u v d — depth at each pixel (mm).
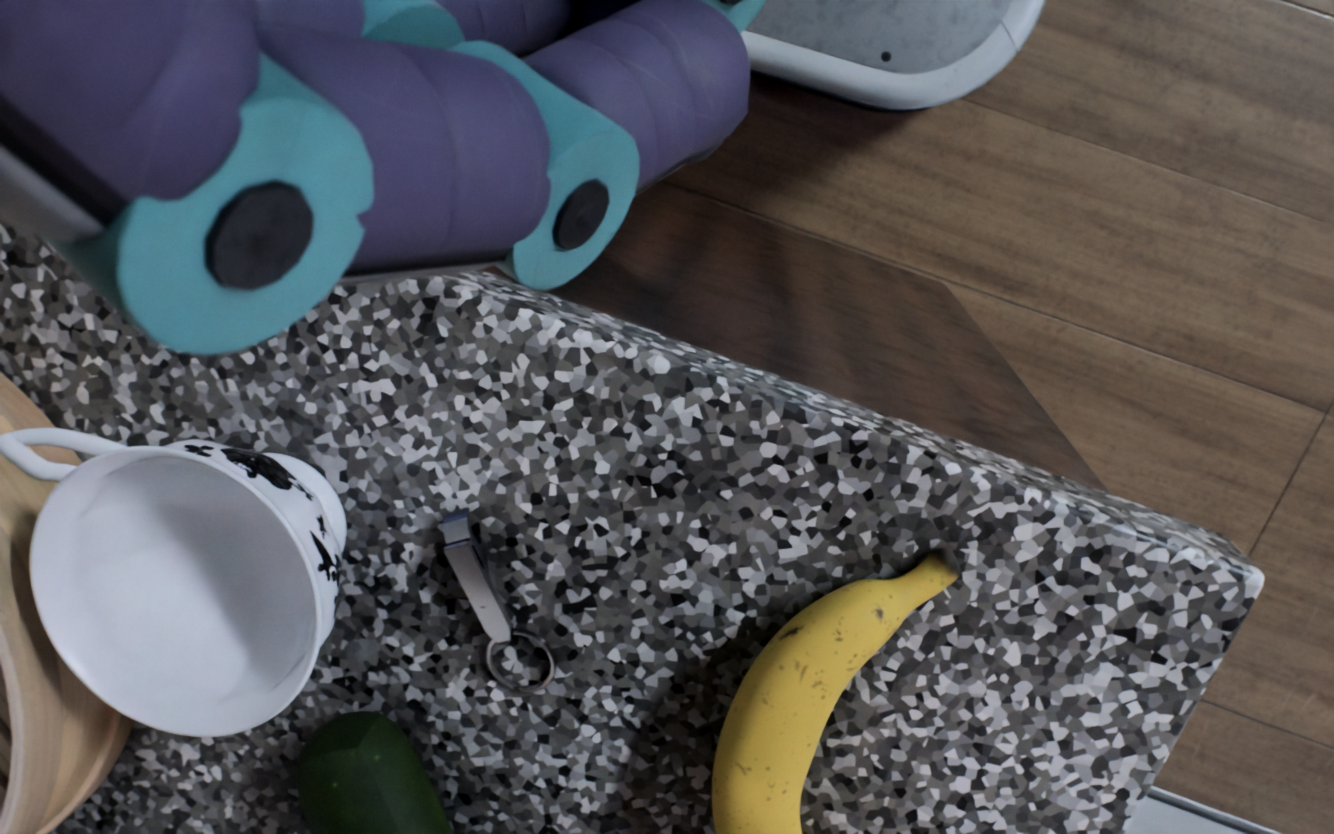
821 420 361
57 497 331
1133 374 1214
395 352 376
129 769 445
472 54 75
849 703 387
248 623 385
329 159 53
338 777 380
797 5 933
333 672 416
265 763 433
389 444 386
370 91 58
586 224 77
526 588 394
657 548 381
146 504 371
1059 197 1174
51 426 402
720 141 91
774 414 362
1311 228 1145
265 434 392
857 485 364
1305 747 1304
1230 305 1178
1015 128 1162
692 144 84
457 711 413
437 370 375
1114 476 1249
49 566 342
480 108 65
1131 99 1137
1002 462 380
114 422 401
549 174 70
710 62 83
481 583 382
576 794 415
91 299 388
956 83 934
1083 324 1207
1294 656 1275
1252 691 1294
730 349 502
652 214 877
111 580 366
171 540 382
